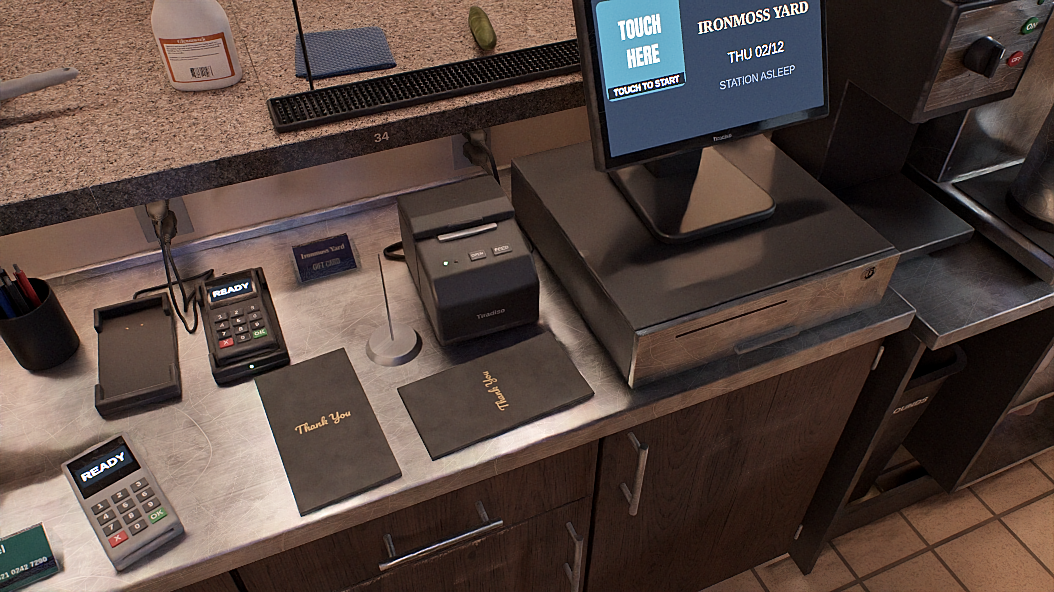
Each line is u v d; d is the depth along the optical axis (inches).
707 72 40.20
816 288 41.94
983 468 72.49
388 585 44.46
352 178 51.32
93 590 33.64
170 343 43.23
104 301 46.40
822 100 43.13
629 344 39.81
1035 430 75.58
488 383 41.50
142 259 48.47
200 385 41.79
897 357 51.48
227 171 43.21
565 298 46.58
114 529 34.44
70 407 40.73
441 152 52.75
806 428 52.83
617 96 38.77
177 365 42.23
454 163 53.50
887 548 71.76
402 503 37.85
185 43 45.46
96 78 48.81
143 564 34.49
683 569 60.27
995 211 53.68
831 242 43.53
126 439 38.00
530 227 49.45
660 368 40.97
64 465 36.93
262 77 48.89
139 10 55.86
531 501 44.73
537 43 52.18
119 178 41.16
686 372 42.43
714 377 42.18
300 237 50.66
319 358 42.77
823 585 69.23
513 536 46.51
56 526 35.82
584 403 40.91
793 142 55.62
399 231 51.09
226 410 40.59
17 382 41.94
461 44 52.08
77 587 33.73
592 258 42.55
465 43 52.18
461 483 38.75
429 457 38.51
